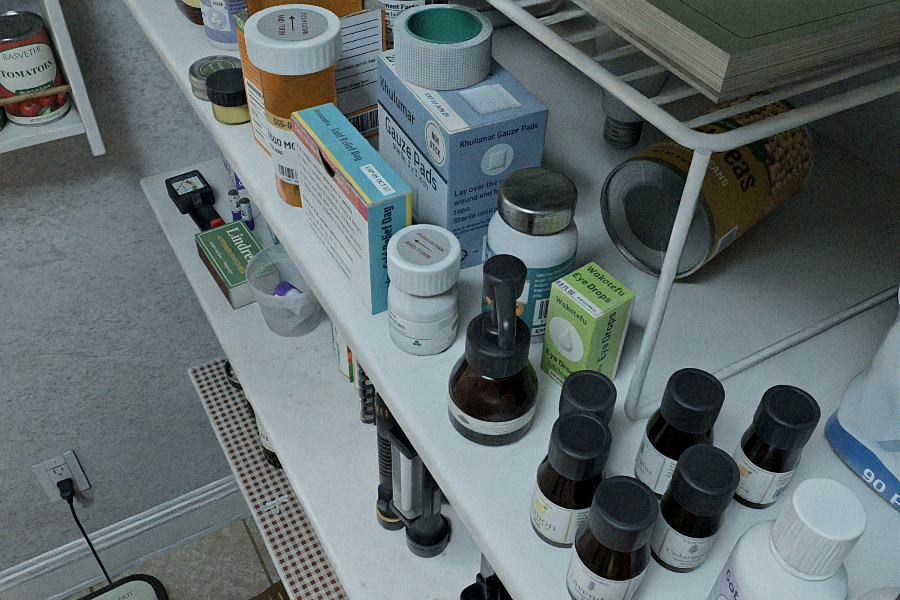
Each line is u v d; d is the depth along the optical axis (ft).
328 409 2.990
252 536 5.932
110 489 5.204
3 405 4.385
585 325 1.262
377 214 1.354
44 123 3.284
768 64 1.048
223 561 5.784
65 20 3.045
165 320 4.578
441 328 1.398
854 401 1.242
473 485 1.255
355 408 2.997
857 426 1.234
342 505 2.707
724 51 0.994
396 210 1.371
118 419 4.865
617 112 1.827
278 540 4.102
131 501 5.374
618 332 1.312
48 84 3.214
